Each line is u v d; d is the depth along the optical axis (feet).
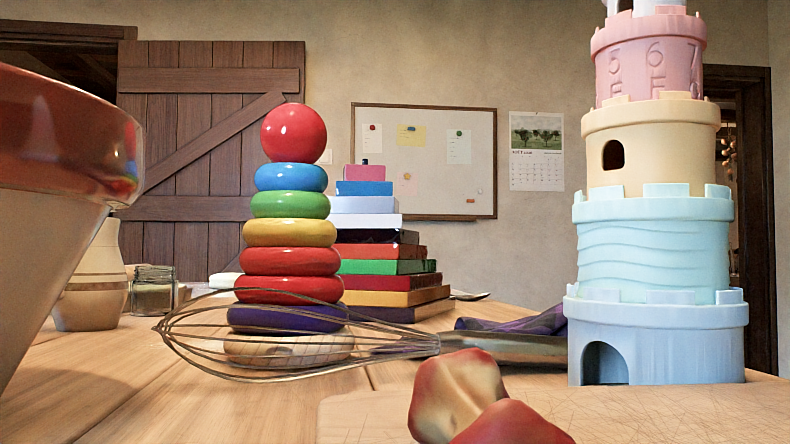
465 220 9.836
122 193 0.830
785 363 10.425
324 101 9.837
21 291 0.753
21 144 0.624
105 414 0.941
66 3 9.397
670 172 0.966
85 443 0.790
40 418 0.906
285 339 1.286
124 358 1.419
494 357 1.241
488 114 10.142
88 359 1.402
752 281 10.984
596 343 1.179
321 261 1.349
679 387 0.857
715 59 10.777
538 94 10.316
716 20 10.818
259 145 9.201
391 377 1.225
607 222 0.995
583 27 10.484
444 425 0.482
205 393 1.074
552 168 10.252
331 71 9.877
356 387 1.131
